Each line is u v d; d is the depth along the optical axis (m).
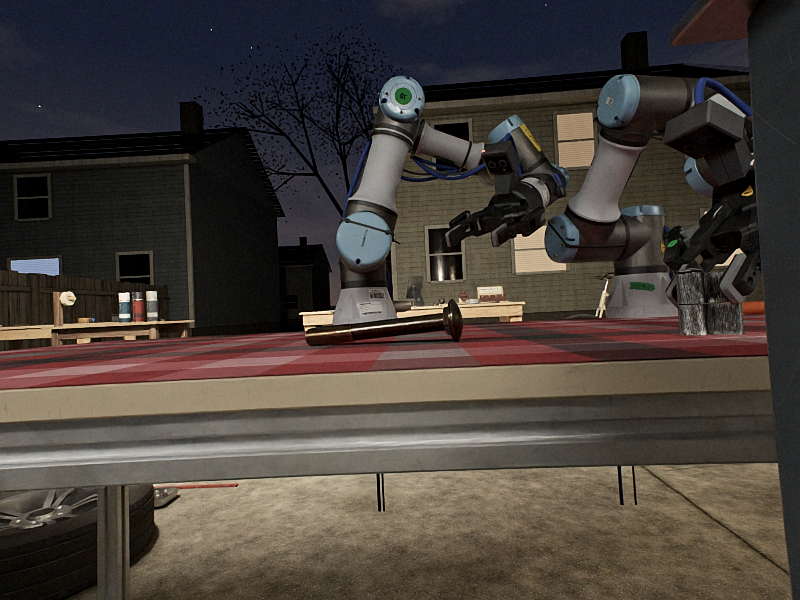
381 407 0.266
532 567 1.395
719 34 0.165
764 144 0.148
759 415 0.259
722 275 0.395
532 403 0.263
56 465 0.271
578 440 0.262
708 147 0.422
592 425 0.270
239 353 0.436
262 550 1.574
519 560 1.435
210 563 1.512
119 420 0.271
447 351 0.350
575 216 0.827
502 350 0.337
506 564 1.416
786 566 1.368
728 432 0.266
